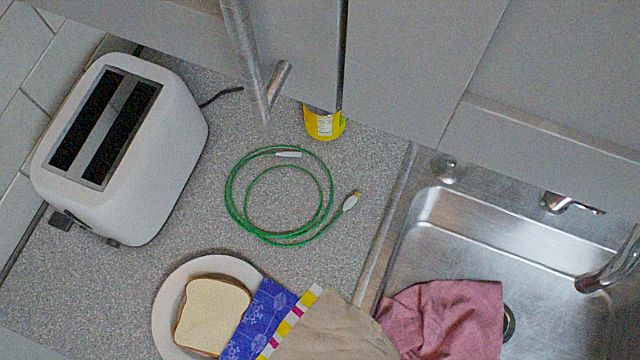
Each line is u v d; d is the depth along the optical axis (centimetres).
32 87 80.2
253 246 88.9
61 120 76.4
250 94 28.8
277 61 33.5
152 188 79.8
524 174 34.2
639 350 88.2
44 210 94.0
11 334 97.4
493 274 103.7
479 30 23.7
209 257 86.5
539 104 28.2
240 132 96.3
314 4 26.7
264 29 30.7
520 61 25.7
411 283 103.3
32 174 73.5
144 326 84.4
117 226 77.2
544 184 34.4
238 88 98.8
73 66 87.6
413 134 35.3
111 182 72.9
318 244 88.9
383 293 102.6
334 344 82.5
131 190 74.5
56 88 85.6
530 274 103.6
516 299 101.9
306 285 86.5
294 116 97.4
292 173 93.4
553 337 99.3
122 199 73.6
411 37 26.0
